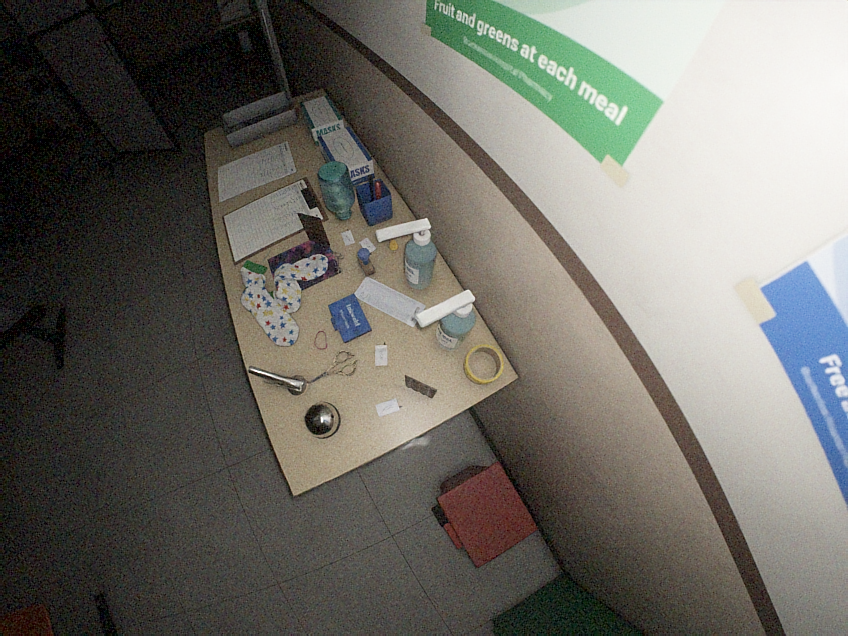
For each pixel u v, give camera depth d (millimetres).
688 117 175
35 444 1070
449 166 581
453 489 930
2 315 851
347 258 826
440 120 524
